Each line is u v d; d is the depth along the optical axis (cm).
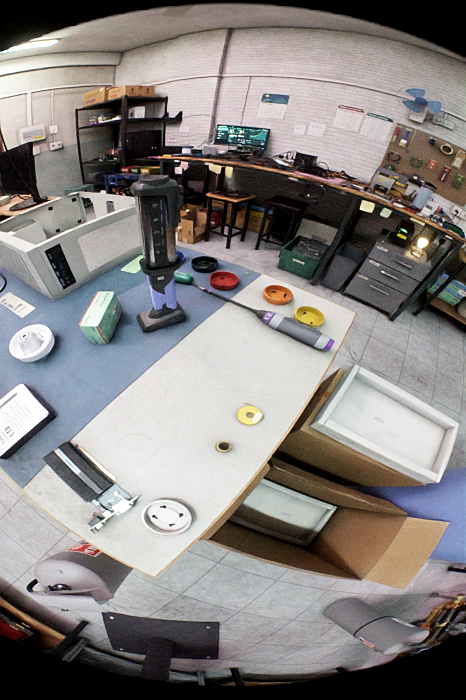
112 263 62.5
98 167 236.5
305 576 64.0
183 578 61.8
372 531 53.6
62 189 224.6
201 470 35.1
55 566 26.1
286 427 41.0
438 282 163.3
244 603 52.1
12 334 46.7
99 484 29.7
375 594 48.9
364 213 184.1
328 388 74.6
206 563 68.9
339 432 58.9
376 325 167.8
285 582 61.9
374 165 138.3
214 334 52.2
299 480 59.1
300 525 81.9
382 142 114.5
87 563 31.6
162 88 120.9
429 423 65.7
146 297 57.1
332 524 76.0
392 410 68.3
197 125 161.0
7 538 55.9
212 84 105.9
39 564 25.4
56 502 27.6
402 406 69.4
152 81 110.5
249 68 80.0
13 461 30.2
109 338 48.0
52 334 48.0
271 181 200.2
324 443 65.0
